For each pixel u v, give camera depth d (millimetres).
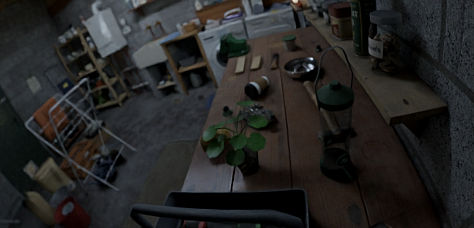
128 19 3108
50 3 2961
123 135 2834
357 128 530
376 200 357
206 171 591
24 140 2512
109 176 2012
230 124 738
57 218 1463
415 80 322
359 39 427
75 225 1475
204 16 2819
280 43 1250
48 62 3102
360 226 331
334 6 540
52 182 1875
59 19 3179
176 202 479
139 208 301
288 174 495
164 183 1808
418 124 335
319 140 541
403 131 433
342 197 395
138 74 3665
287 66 902
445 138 260
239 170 557
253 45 1374
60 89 3244
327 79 772
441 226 249
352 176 425
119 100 3749
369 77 380
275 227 381
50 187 1851
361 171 425
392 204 335
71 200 1639
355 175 427
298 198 389
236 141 435
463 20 165
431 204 289
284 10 2213
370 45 361
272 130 644
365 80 377
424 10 255
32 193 1621
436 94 274
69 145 3260
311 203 412
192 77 3198
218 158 620
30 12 2631
